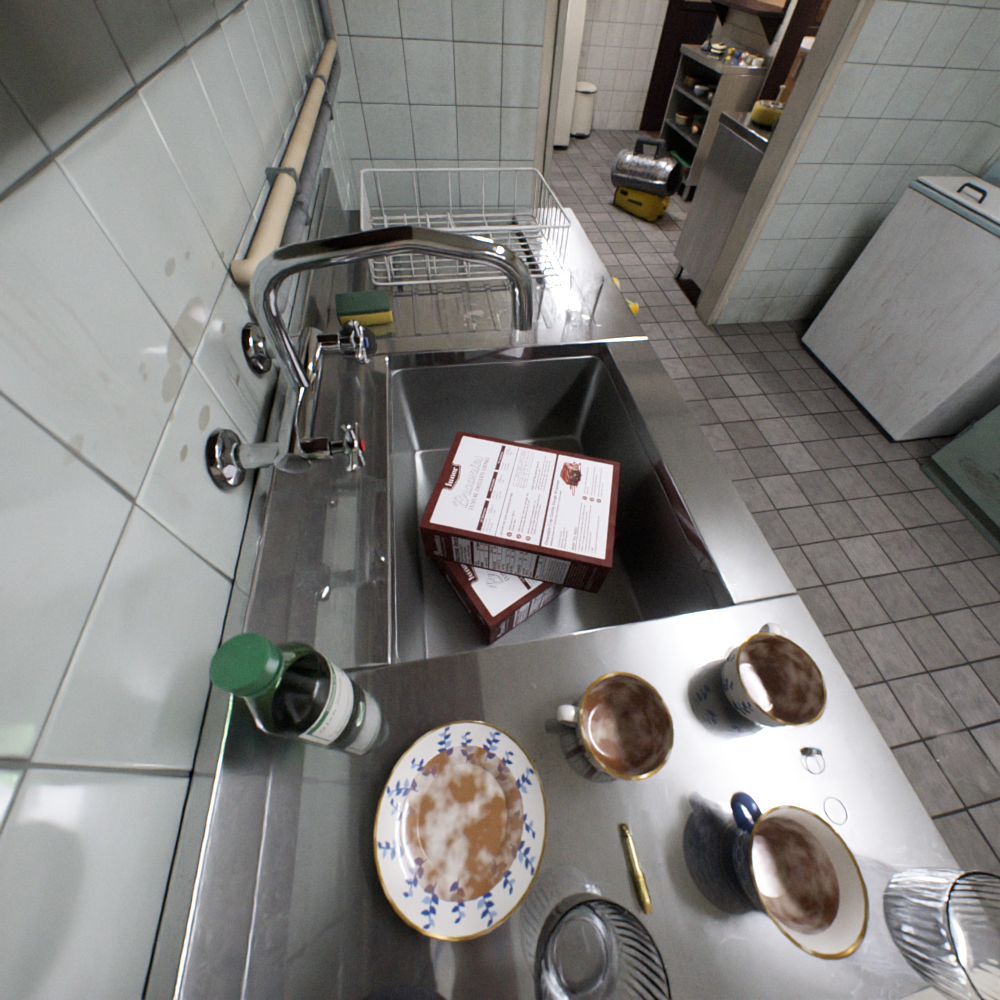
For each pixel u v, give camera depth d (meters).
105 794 0.243
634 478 0.742
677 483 0.615
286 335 0.404
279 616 0.442
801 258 2.146
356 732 0.408
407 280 0.891
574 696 0.439
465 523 0.623
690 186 3.338
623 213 3.206
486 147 1.535
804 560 1.526
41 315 0.237
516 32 1.314
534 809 0.369
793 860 0.363
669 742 0.368
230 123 0.516
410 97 1.390
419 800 0.374
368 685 0.433
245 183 0.541
